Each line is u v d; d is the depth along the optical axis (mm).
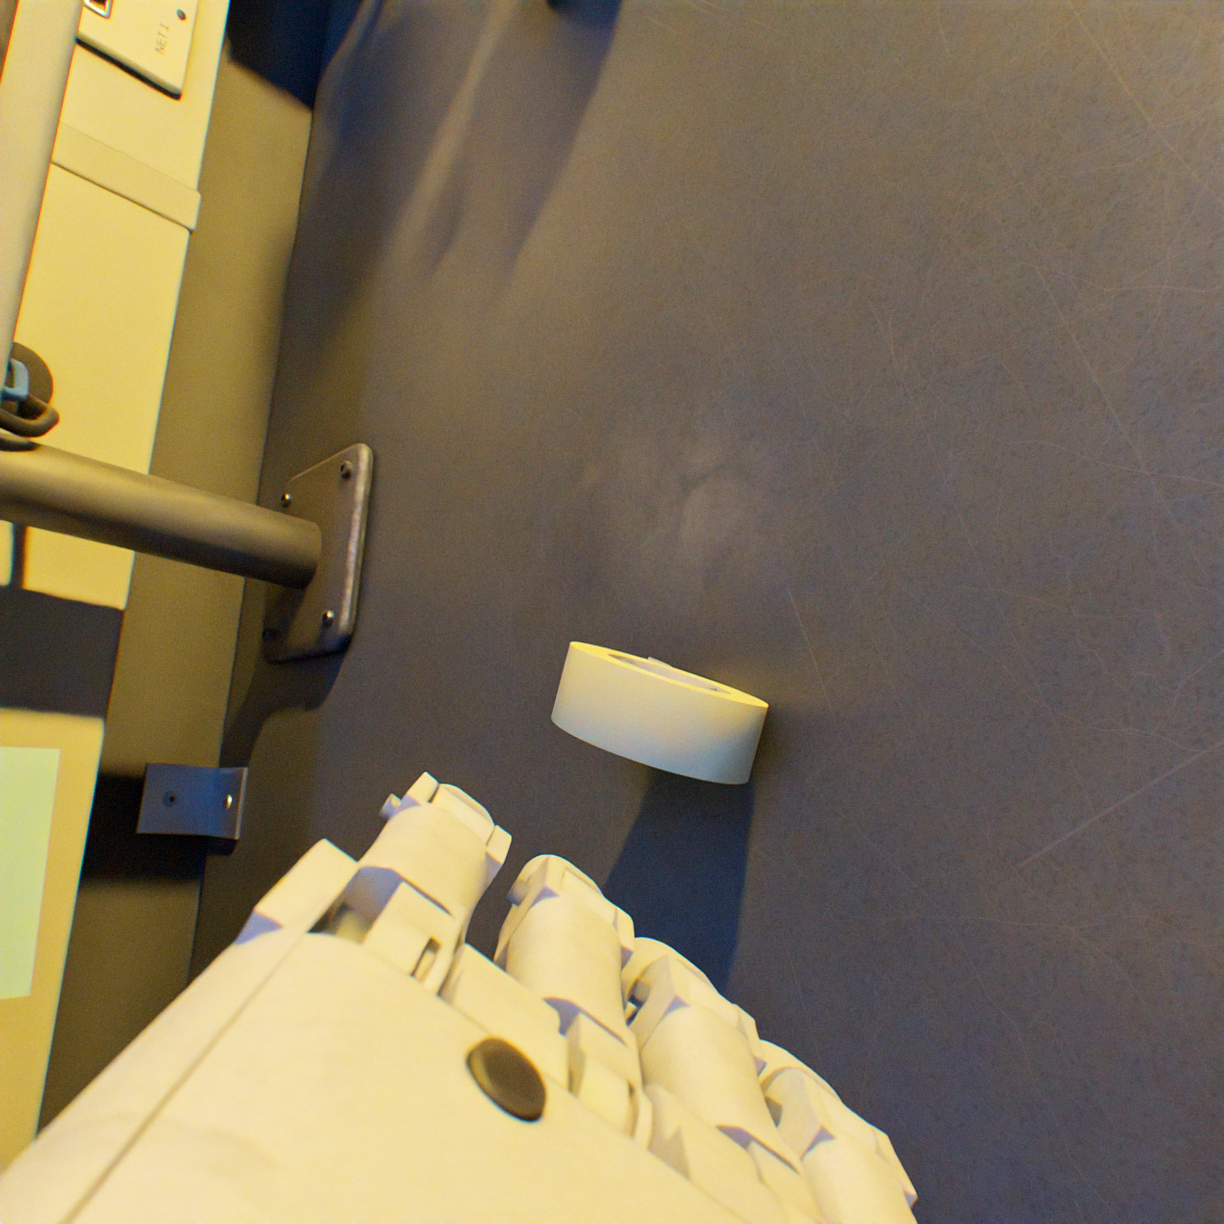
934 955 200
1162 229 192
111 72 473
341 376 497
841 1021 213
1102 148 205
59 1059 466
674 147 319
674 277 306
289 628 467
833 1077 212
